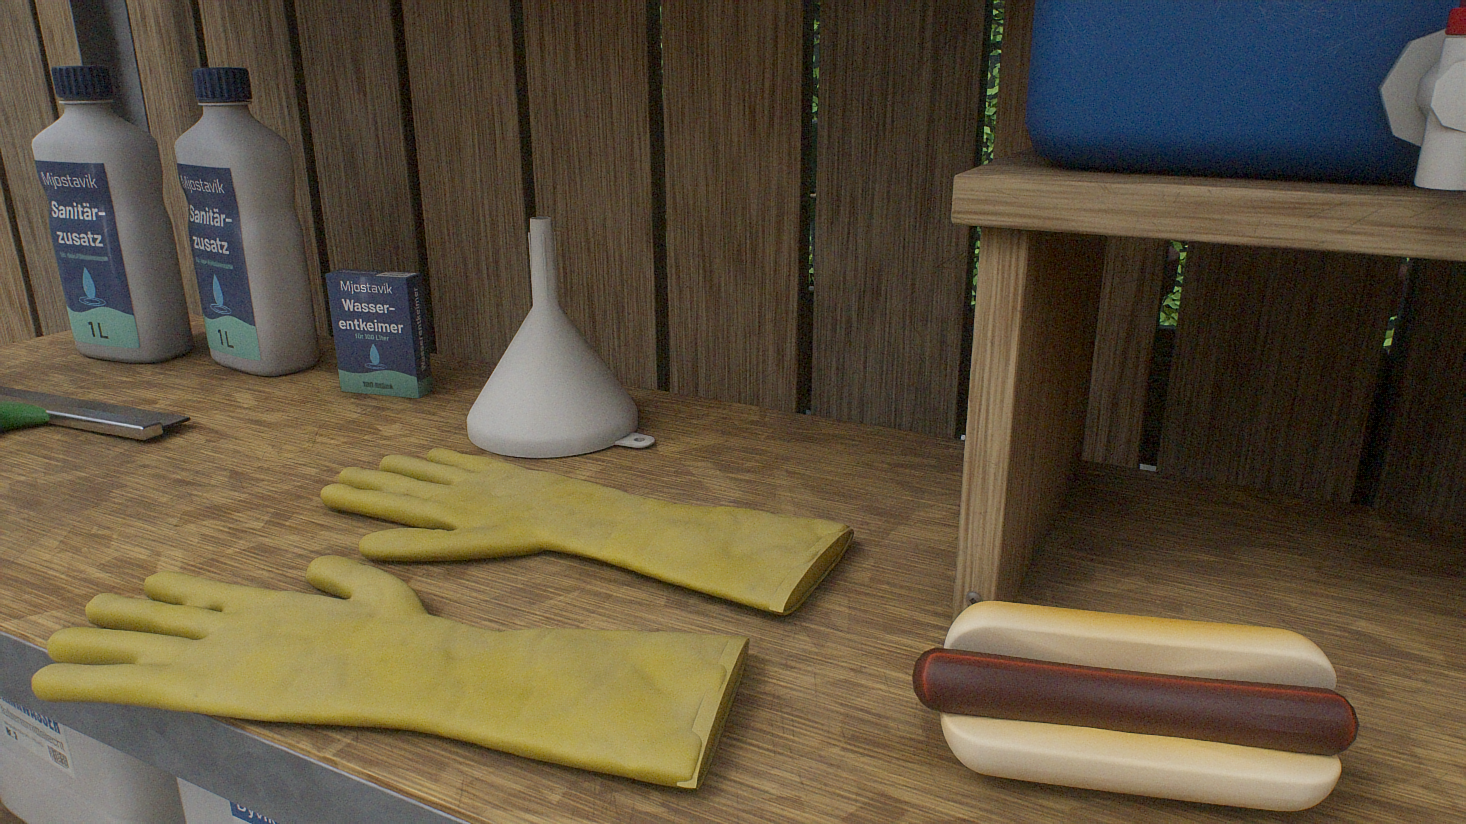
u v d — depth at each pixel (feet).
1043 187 1.298
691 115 2.619
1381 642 1.555
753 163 2.581
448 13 2.865
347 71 3.092
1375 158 1.199
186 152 2.687
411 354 2.604
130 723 1.507
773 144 2.542
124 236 2.803
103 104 2.795
